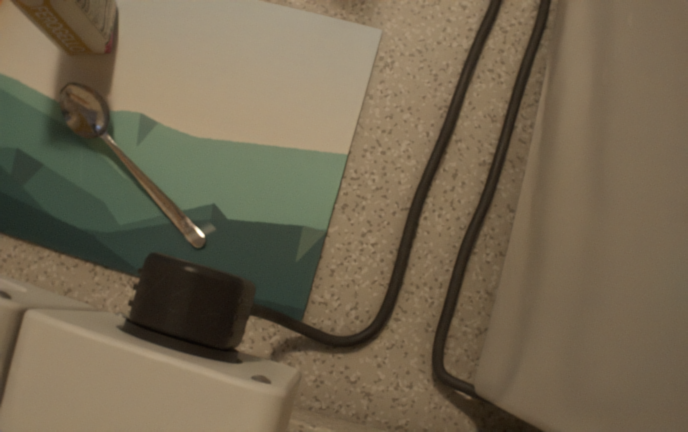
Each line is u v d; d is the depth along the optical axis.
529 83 0.425
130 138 0.419
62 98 0.415
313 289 0.406
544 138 0.368
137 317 0.192
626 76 0.249
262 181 0.414
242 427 0.164
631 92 0.239
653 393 0.161
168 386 0.166
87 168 0.416
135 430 0.164
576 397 0.215
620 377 0.185
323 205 0.411
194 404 0.165
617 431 0.175
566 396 0.225
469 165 0.417
